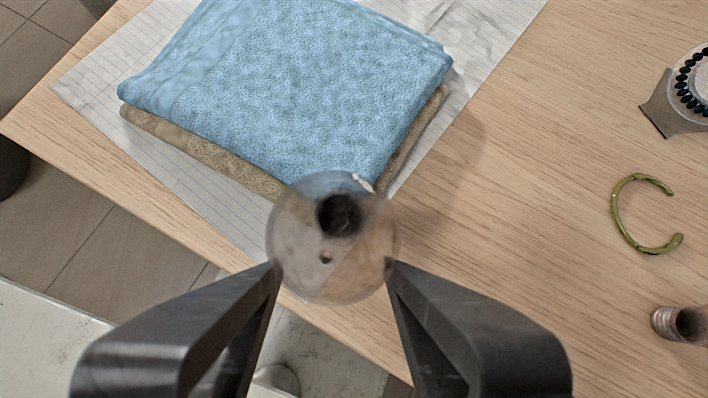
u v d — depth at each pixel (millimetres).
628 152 315
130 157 292
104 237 993
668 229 298
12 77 1109
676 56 346
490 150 309
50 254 975
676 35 352
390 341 264
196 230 279
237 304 92
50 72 309
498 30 343
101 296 952
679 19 358
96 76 309
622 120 324
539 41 342
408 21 340
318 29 295
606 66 338
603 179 307
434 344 111
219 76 278
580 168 309
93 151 292
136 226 1006
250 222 282
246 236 279
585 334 272
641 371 267
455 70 328
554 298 278
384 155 267
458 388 100
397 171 299
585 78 334
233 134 256
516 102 323
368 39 294
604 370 266
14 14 1169
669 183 309
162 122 282
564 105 325
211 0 317
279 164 253
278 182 268
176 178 288
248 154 257
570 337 271
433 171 301
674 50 347
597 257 288
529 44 341
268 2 299
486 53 335
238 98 273
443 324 84
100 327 265
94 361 64
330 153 264
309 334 940
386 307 270
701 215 303
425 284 106
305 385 908
